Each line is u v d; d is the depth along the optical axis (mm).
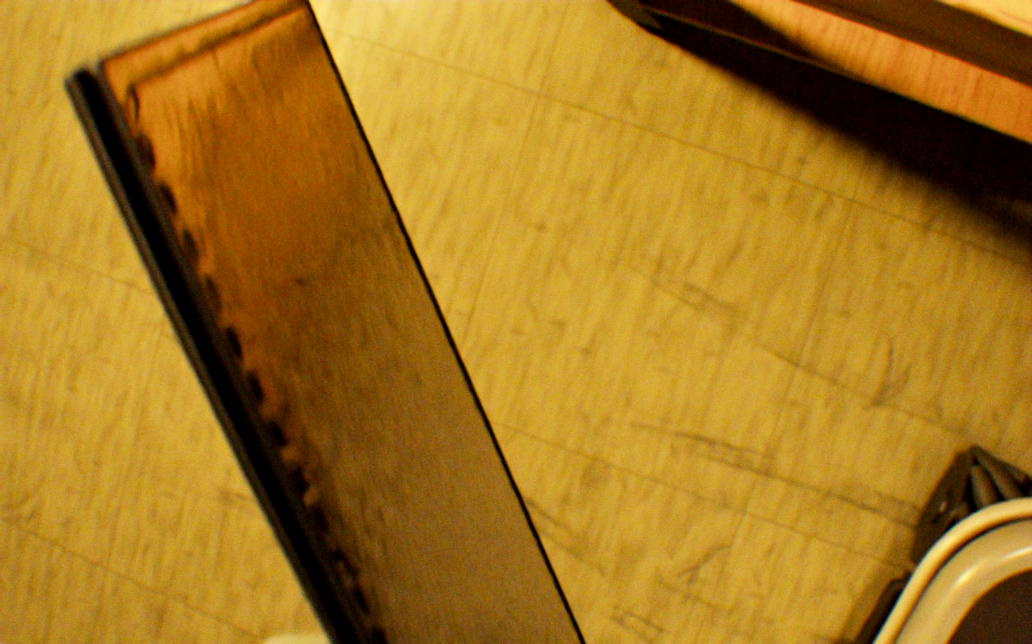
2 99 1343
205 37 84
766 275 1207
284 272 81
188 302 66
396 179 1266
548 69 1224
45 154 1339
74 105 61
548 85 1226
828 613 1232
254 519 1339
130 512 1368
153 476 1357
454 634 89
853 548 1220
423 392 113
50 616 1407
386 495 85
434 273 1269
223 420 65
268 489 67
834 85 1173
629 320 1237
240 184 78
